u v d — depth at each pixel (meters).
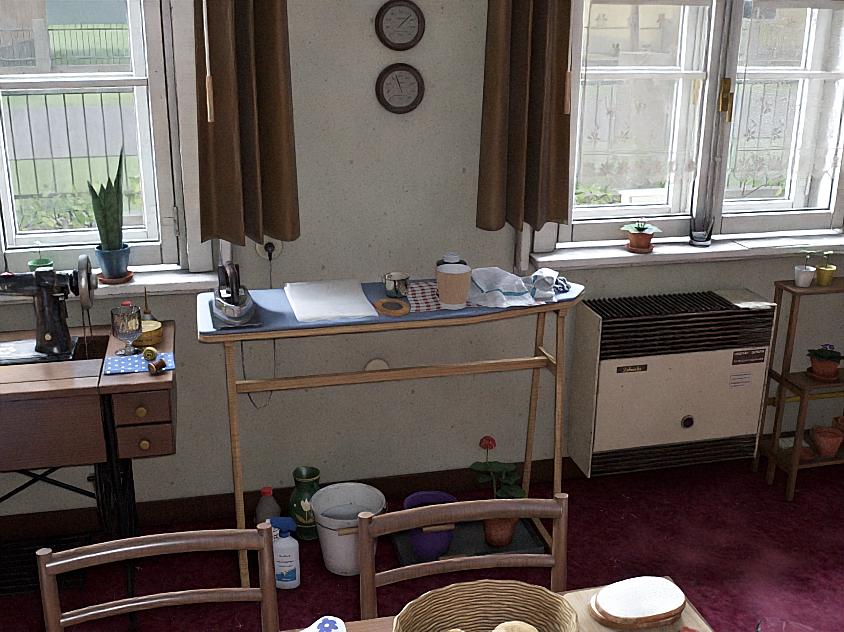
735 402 3.263
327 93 2.836
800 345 3.550
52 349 2.530
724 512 3.262
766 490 3.409
